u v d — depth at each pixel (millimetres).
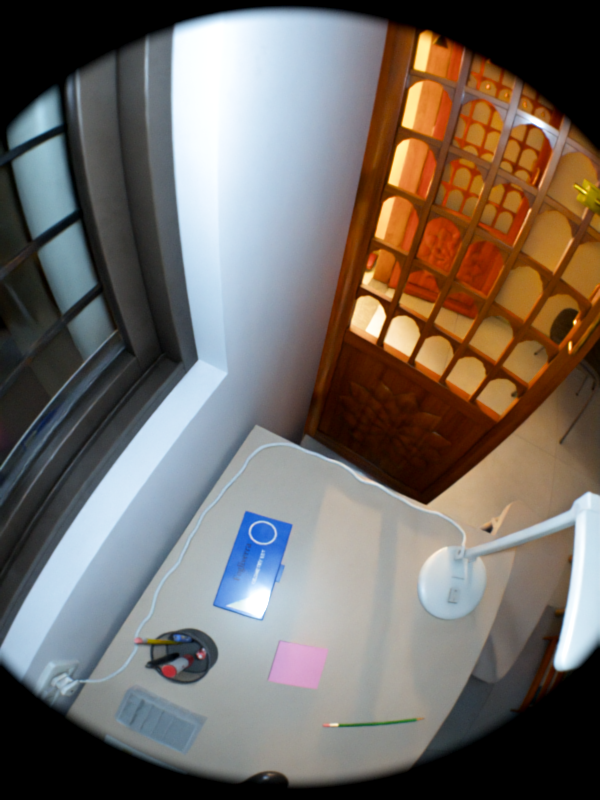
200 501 611
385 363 962
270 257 430
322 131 362
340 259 746
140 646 426
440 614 477
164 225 292
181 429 432
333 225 592
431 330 801
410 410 1022
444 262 1814
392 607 500
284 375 761
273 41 180
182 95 195
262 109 242
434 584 506
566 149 321
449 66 881
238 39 152
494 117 1129
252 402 641
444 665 433
